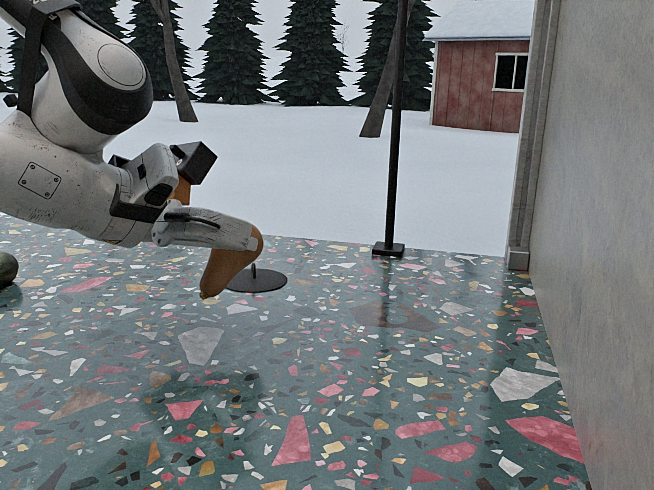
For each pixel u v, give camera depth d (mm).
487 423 592
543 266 892
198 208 647
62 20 558
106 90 559
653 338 387
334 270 1043
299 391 643
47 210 583
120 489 484
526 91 1020
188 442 548
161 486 489
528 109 1027
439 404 624
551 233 846
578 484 505
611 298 498
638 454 393
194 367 688
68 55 548
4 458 517
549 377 687
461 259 1127
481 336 792
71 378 655
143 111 602
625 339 447
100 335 763
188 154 700
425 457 536
